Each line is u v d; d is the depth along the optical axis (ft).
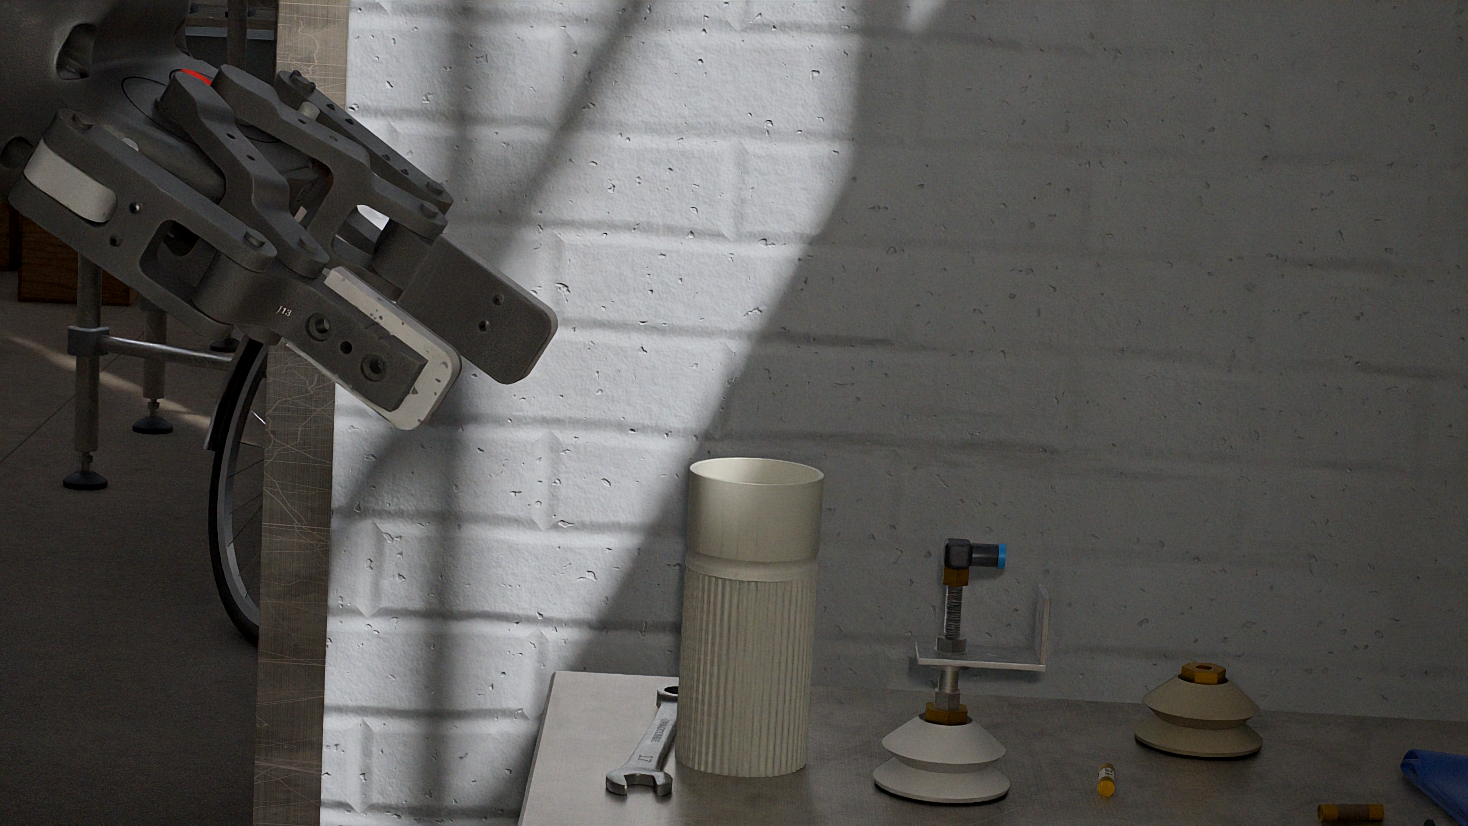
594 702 7.180
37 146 2.561
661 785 6.543
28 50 2.655
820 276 8.457
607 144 8.402
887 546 8.579
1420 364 8.483
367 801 8.711
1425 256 8.435
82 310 22.640
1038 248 8.439
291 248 2.591
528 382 8.511
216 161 2.650
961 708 6.683
